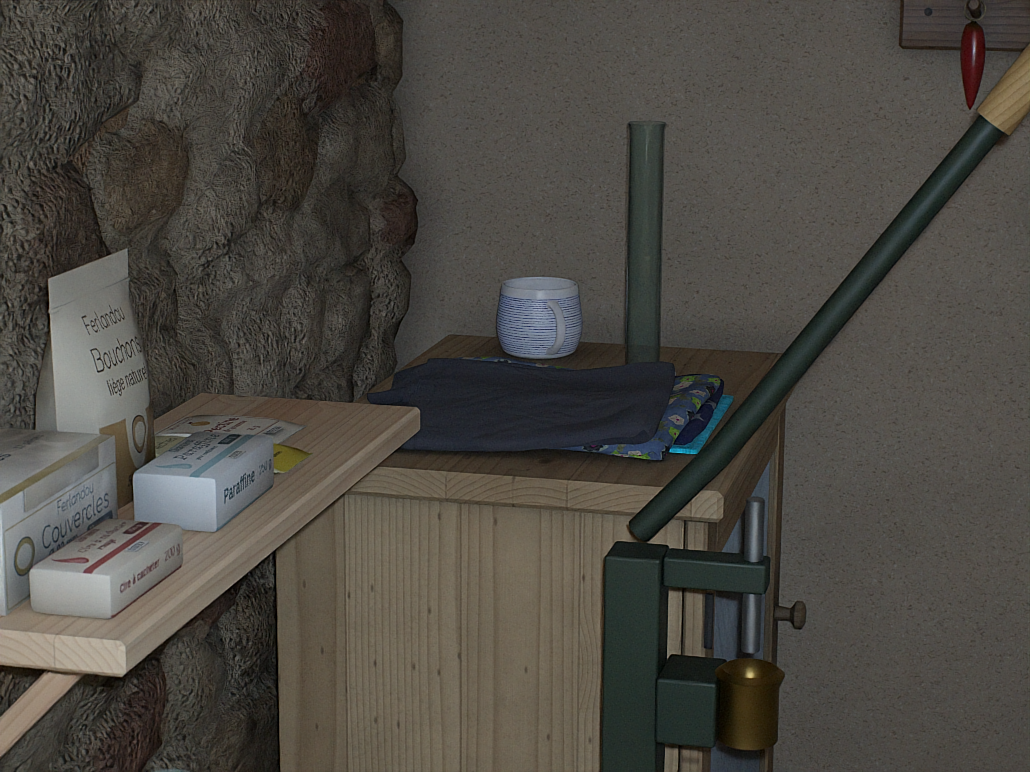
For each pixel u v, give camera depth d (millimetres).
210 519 1433
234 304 2017
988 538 2414
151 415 1533
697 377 2107
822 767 2523
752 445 2006
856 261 2382
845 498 2445
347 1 2254
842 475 2439
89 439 1402
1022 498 2395
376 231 2396
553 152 2439
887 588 2456
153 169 1784
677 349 2404
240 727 2036
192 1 1847
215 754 1998
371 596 1948
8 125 1542
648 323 2456
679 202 2416
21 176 1580
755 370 2300
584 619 1902
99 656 1232
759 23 2350
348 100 2290
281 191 2094
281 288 2116
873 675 2483
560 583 1900
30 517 1295
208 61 1869
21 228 1560
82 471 1364
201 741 1985
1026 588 2416
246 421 1702
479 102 2447
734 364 2329
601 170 2430
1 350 1541
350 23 2248
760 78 2363
